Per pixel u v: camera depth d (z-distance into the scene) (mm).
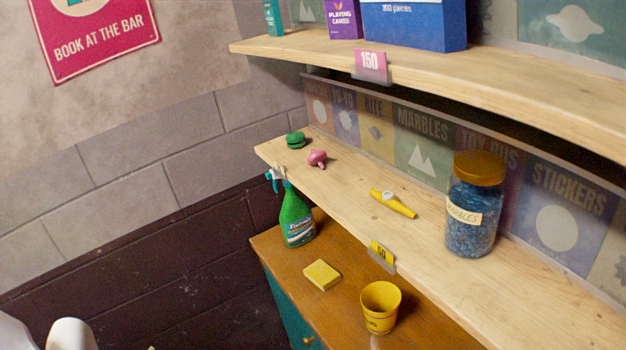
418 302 787
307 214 1003
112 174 836
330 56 437
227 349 1349
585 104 197
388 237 557
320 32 669
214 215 1052
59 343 479
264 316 1367
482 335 372
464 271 462
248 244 1167
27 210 737
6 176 671
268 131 1022
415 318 750
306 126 1080
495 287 423
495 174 396
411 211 577
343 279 901
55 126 702
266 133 1021
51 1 565
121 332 1051
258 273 1247
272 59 926
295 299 872
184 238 1032
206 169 974
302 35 671
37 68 619
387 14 419
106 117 766
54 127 702
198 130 912
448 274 465
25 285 802
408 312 769
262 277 1266
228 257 1148
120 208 886
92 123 753
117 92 755
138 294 1027
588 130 177
